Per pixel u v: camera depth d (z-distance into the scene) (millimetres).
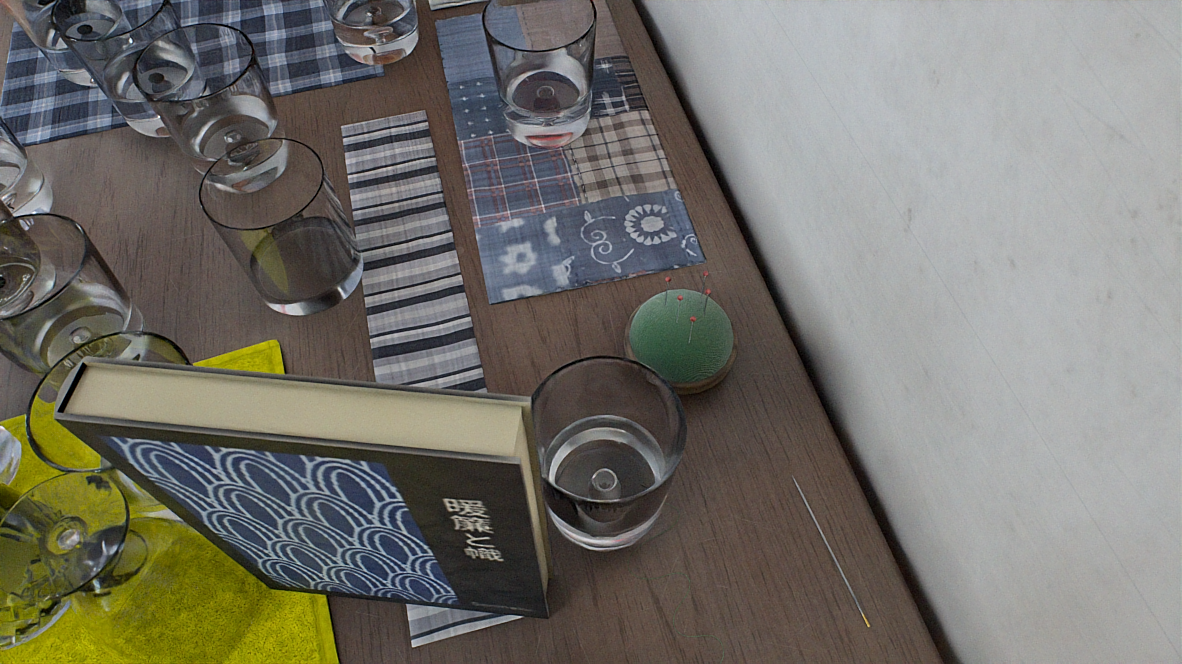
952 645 448
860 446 507
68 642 443
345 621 448
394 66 697
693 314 498
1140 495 286
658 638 441
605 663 434
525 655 437
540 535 387
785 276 566
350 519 331
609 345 542
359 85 685
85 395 279
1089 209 279
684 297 508
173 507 342
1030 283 317
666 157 632
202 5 745
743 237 592
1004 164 316
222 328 554
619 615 448
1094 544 315
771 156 542
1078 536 323
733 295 562
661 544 469
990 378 357
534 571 368
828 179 467
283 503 322
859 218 442
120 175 633
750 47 535
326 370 535
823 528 472
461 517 314
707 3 594
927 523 444
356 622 448
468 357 538
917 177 378
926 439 425
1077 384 304
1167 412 266
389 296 565
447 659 437
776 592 453
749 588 455
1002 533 375
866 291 453
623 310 557
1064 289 300
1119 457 292
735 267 575
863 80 405
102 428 274
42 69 701
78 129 660
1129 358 277
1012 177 314
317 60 701
